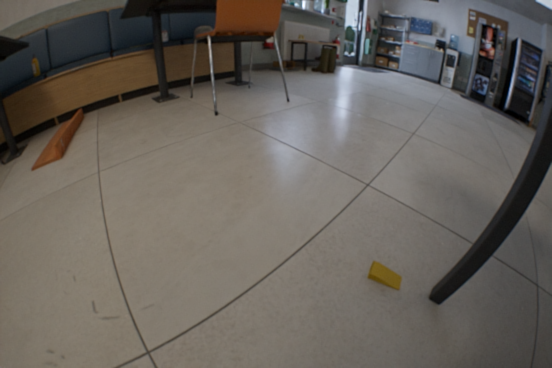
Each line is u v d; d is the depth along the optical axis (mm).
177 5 1177
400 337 233
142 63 1481
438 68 3843
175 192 550
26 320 158
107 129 979
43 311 197
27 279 234
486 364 121
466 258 213
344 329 264
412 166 682
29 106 900
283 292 328
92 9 1174
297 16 2868
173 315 277
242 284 340
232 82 1896
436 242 391
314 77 2336
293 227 458
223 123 986
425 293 292
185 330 259
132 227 431
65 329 192
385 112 1255
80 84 1177
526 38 1751
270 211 500
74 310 231
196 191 557
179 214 480
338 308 297
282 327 274
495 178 610
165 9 1137
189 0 1103
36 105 948
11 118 795
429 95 2214
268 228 455
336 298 313
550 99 77
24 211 402
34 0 669
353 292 320
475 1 2468
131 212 473
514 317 162
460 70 3696
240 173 633
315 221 472
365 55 4832
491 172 652
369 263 369
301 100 1370
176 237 421
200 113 1124
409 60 4353
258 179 609
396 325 253
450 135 1002
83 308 242
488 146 921
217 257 386
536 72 1703
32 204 437
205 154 730
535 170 110
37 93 921
